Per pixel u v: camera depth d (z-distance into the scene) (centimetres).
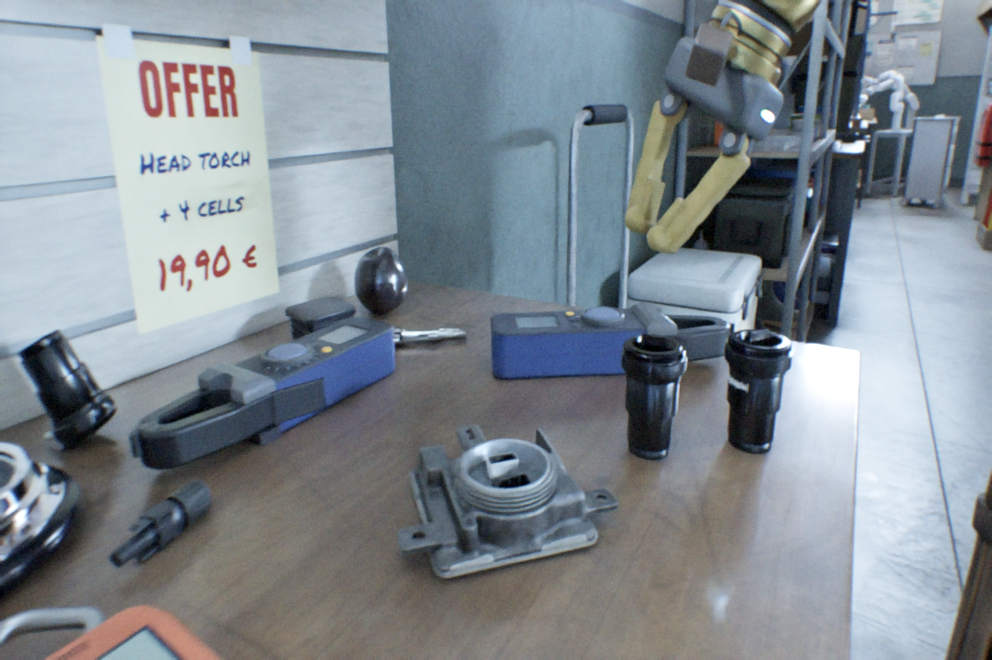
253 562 33.4
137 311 56.2
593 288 166.2
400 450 44.0
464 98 103.1
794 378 53.7
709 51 41.0
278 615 29.8
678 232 51.0
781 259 223.1
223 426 42.3
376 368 54.5
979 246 551.1
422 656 27.4
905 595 168.3
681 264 176.2
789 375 54.3
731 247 226.4
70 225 50.7
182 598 31.0
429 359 59.7
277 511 37.6
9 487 33.3
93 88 51.0
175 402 43.9
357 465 42.3
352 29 75.4
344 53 75.8
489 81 109.2
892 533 192.2
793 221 207.1
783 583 31.0
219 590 31.5
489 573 32.2
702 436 44.8
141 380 56.6
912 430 251.1
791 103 536.4
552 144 134.2
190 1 57.4
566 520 34.2
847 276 469.0
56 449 45.2
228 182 62.8
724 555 33.0
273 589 31.5
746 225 221.9
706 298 155.7
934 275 466.0
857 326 366.3
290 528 36.0
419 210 95.9
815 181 277.5
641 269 172.7
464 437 42.7
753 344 41.8
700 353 55.2
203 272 61.6
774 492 38.2
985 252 529.7
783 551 33.2
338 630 28.9
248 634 28.8
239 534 35.6
